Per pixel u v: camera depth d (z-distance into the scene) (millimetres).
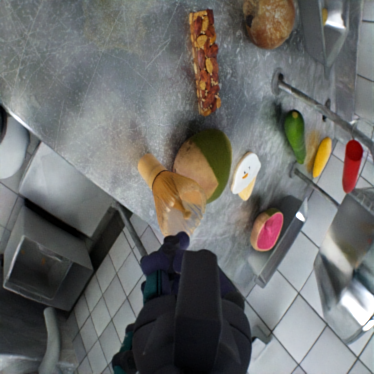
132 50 231
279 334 692
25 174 906
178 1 232
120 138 270
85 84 216
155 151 310
